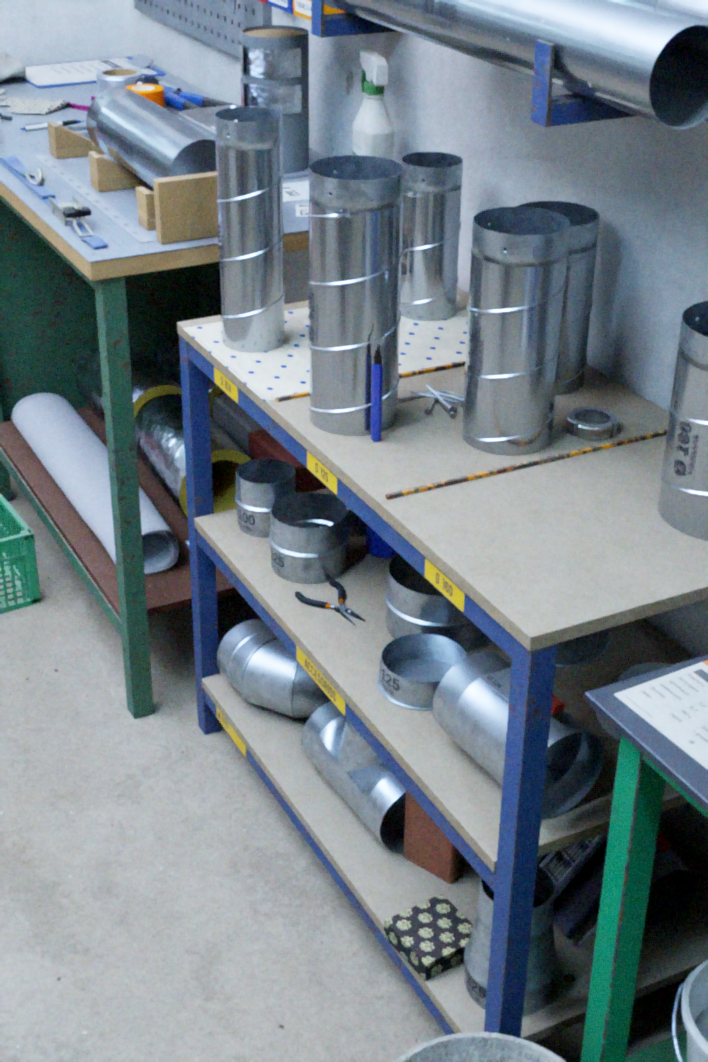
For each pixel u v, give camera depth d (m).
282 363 2.211
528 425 1.928
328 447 1.960
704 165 1.906
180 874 2.393
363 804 2.237
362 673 2.095
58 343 3.436
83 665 2.915
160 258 2.363
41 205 2.567
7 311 3.344
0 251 3.275
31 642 2.985
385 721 1.995
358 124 2.514
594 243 2.043
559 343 1.915
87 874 2.390
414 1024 2.124
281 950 2.248
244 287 2.197
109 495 2.943
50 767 2.631
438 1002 1.997
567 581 1.663
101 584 2.786
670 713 1.544
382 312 1.919
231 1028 2.113
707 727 1.524
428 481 1.877
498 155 2.334
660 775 1.536
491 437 1.939
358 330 1.919
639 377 2.128
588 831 1.812
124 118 2.556
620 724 1.528
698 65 1.481
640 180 2.030
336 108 2.800
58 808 2.533
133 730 2.730
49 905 2.327
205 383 2.392
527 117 2.240
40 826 2.492
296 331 2.326
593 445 1.976
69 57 3.680
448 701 1.889
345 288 1.892
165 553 2.845
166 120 2.478
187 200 2.371
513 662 1.610
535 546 1.732
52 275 3.356
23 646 2.971
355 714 2.052
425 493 1.847
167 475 2.959
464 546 1.730
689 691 1.580
